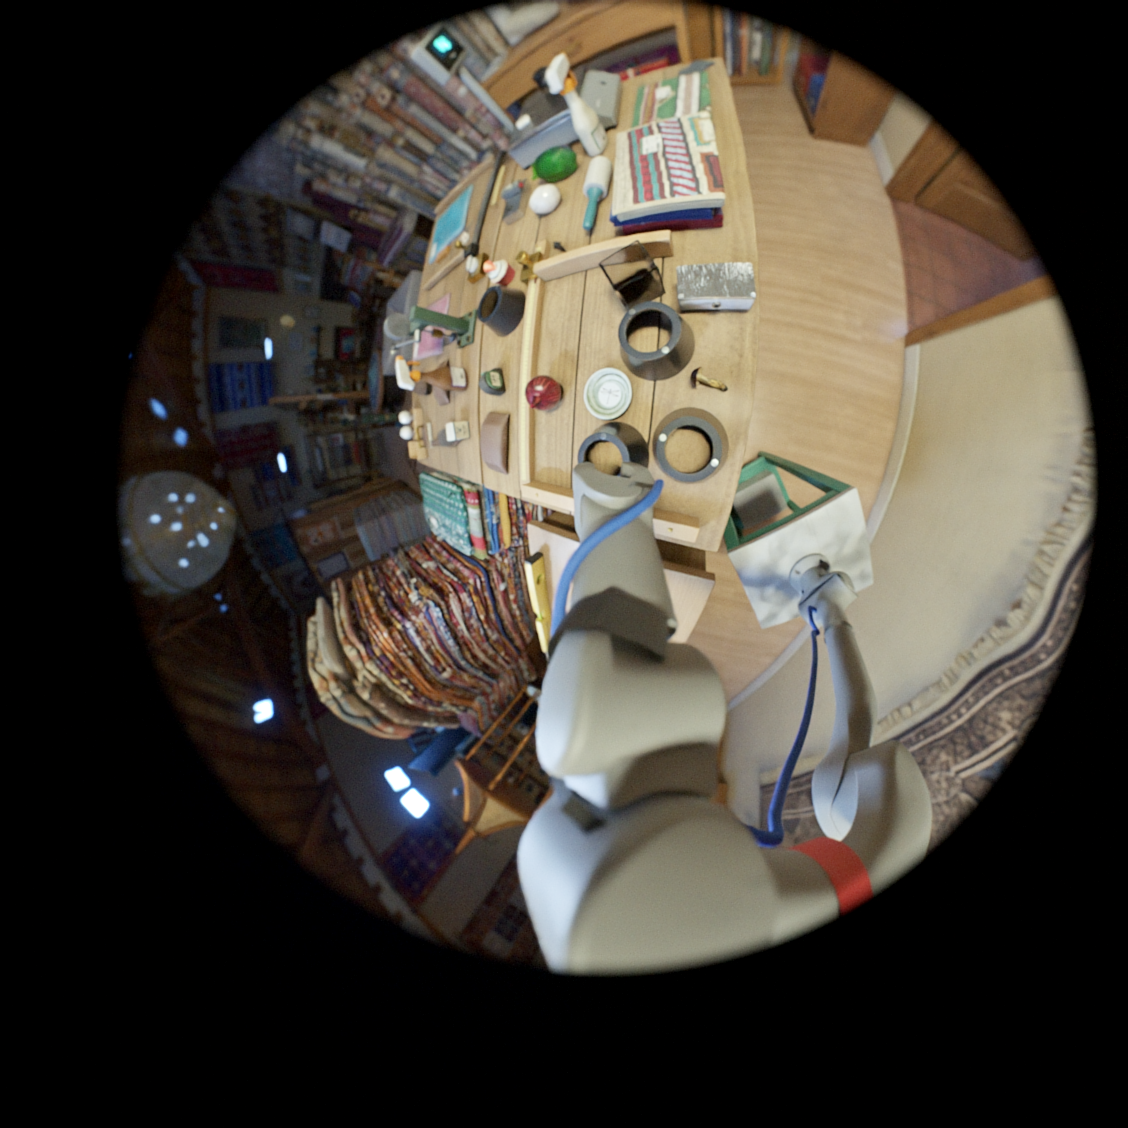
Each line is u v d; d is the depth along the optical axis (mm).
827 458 788
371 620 527
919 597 306
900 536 484
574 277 338
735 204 171
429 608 715
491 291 359
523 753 1847
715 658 1384
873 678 349
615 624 75
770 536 379
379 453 3965
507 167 276
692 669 67
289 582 2032
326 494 3167
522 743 687
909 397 442
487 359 489
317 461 2853
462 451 666
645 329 324
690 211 182
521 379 432
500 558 1142
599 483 189
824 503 321
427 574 902
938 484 313
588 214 248
